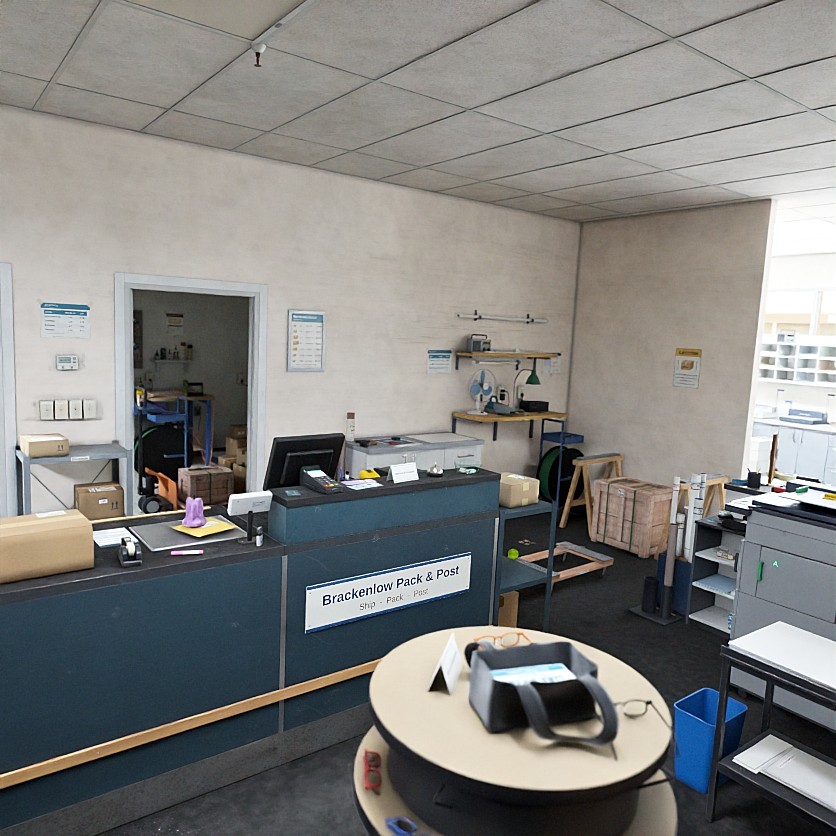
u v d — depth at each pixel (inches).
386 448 207.30
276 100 142.80
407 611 122.57
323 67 123.32
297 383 208.11
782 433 329.60
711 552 171.46
